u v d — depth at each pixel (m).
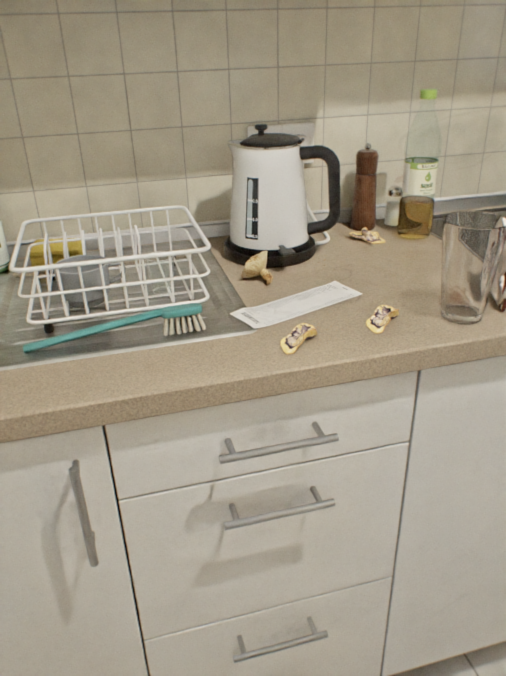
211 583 0.930
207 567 0.911
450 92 1.265
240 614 0.983
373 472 0.913
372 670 1.169
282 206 1.049
